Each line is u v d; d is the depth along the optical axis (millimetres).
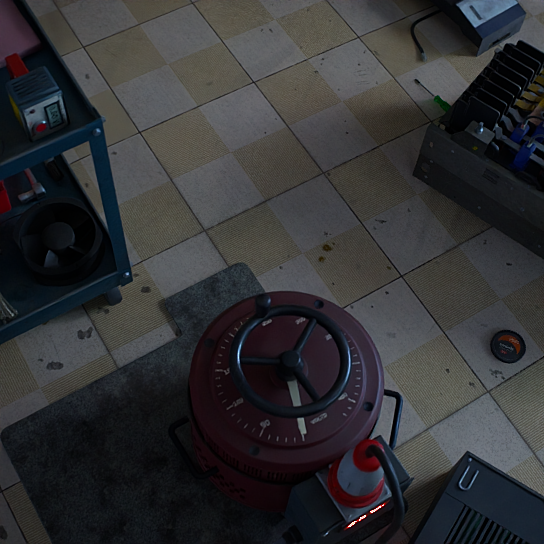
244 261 1867
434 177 1945
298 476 1362
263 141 2016
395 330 1809
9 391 1704
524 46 1839
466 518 1545
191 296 1813
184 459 1429
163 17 2183
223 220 1912
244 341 1350
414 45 2181
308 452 1339
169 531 1586
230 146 2005
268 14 2205
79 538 1571
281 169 1982
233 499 1557
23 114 1215
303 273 1860
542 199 1760
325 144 2021
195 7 2205
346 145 2023
